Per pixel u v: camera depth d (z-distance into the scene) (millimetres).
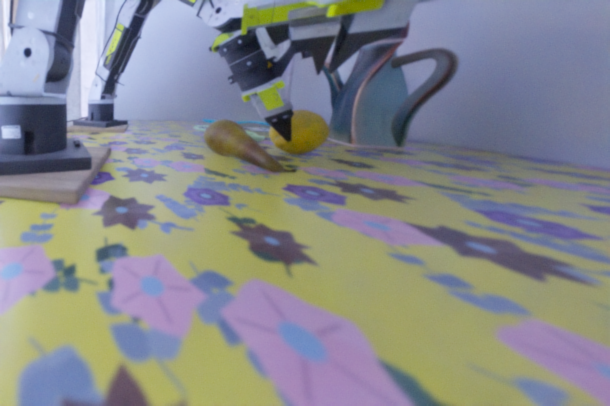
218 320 88
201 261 120
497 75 384
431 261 120
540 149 341
